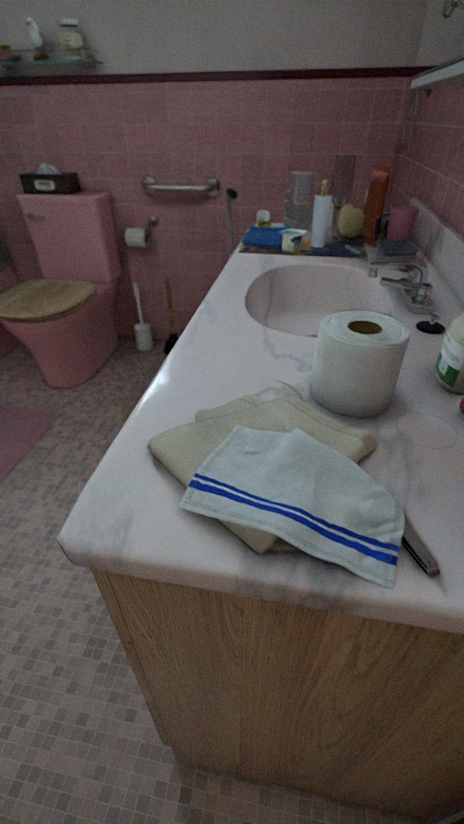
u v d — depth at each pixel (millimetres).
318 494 372
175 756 822
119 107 1728
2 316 1639
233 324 721
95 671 981
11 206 2080
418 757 548
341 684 445
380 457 439
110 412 1841
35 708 921
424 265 768
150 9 1524
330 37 1480
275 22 1482
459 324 513
